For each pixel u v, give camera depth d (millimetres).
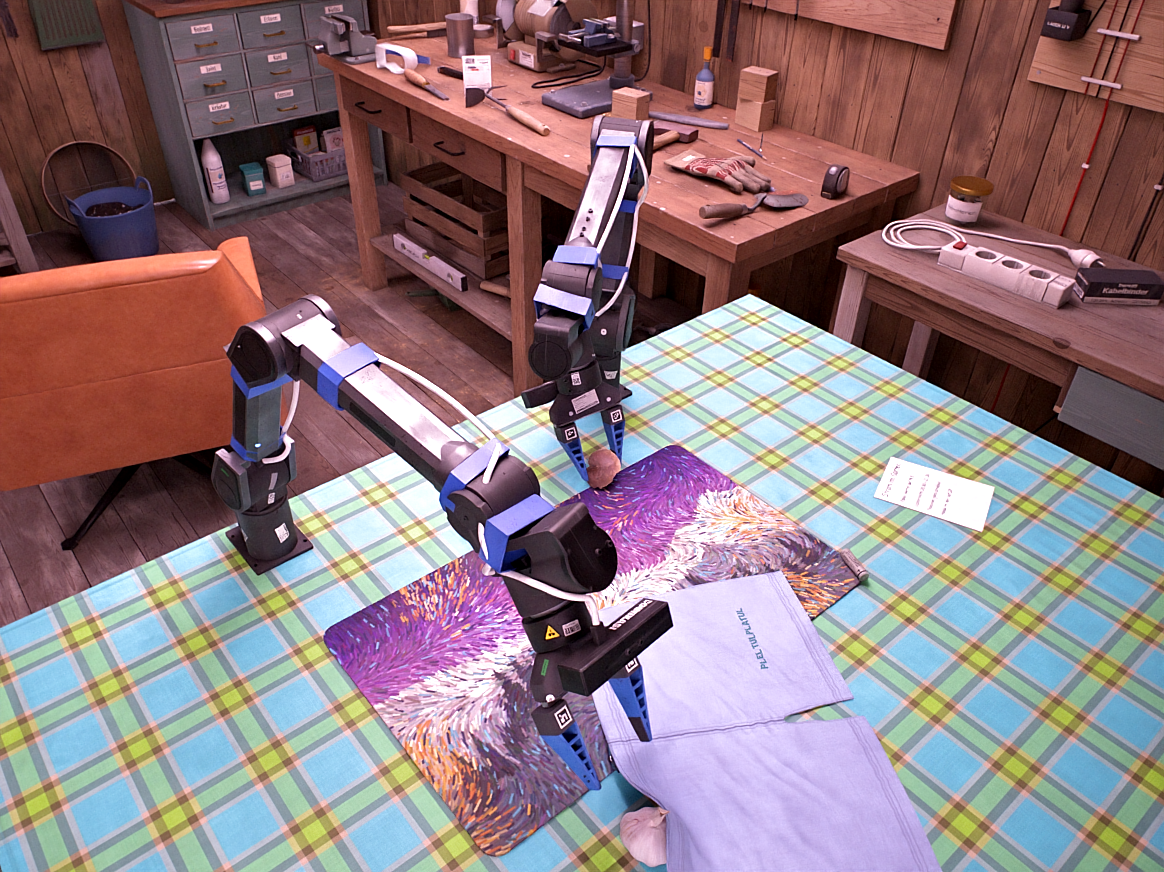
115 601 1111
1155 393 1505
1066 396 1633
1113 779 931
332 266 3658
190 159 3735
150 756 941
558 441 1264
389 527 1223
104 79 3755
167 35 3443
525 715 981
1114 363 1542
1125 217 1855
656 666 1033
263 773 926
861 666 1044
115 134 3881
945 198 2150
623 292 2681
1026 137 1950
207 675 1024
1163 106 1716
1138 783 928
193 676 1023
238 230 3924
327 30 2811
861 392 1497
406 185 3252
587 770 808
